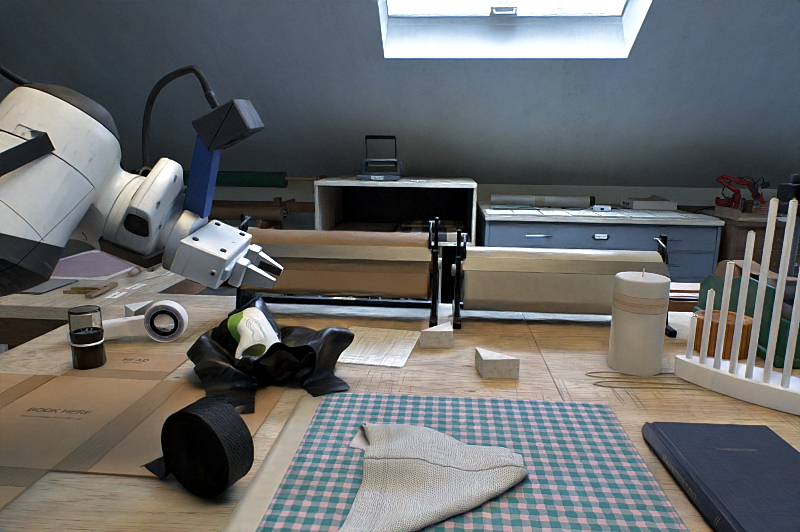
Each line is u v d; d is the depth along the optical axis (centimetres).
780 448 61.8
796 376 87.8
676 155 348.6
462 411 74.2
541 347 99.3
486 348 98.4
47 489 56.2
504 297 109.7
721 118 313.5
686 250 301.3
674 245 300.5
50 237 45.0
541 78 292.2
